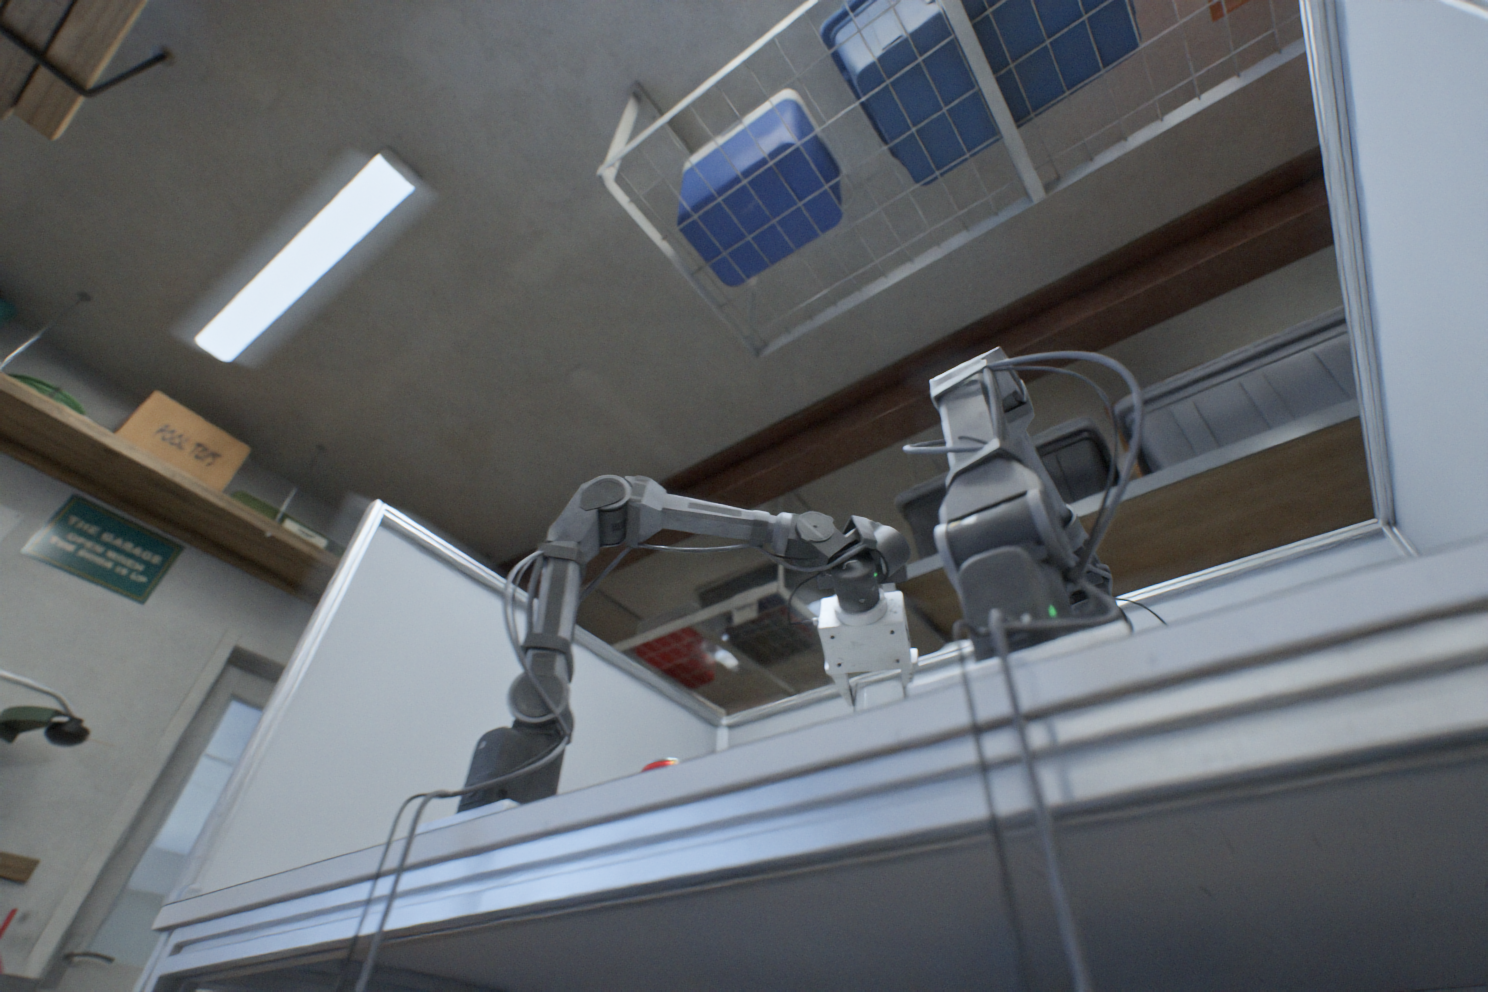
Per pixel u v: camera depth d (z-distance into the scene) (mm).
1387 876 569
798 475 2861
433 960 927
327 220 2347
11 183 2351
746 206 1730
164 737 2603
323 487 3394
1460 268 694
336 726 1090
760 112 1831
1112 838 524
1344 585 327
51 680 2428
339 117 2171
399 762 1147
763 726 1804
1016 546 509
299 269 2481
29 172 2322
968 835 398
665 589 3923
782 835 434
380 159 2205
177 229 2452
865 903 671
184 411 2820
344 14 1973
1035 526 504
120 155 2274
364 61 2057
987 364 665
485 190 2325
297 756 1029
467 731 1268
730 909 700
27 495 2571
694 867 458
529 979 1010
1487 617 299
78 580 2591
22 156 2285
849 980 954
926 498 2120
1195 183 2246
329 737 1075
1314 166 2150
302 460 3264
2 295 2665
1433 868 552
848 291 2561
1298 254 2120
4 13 1711
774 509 3422
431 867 613
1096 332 2337
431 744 1203
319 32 2006
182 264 2550
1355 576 327
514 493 3389
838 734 440
